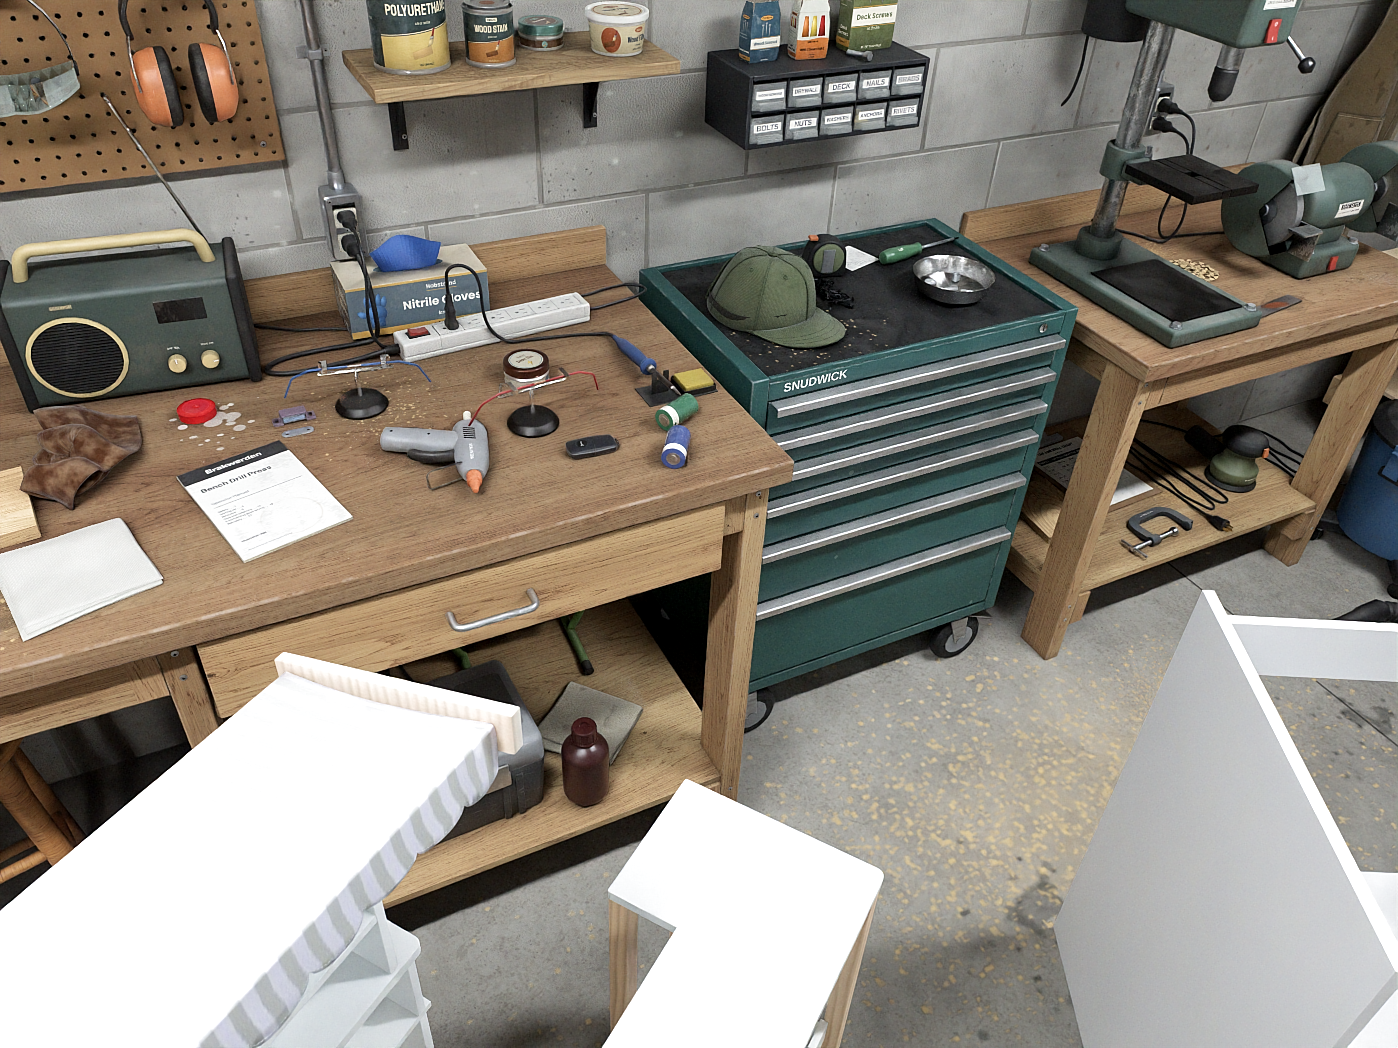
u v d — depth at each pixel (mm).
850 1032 1796
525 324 1746
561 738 1980
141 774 2137
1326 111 2625
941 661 2485
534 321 1751
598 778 1833
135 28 1441
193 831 803
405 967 1228
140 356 1528
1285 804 1232
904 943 1926
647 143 1906
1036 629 2499
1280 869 1235
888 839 2097
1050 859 2078
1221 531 2584
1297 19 2468
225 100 1440
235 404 1563
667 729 2024
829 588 2079
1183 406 3013
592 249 1952
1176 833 1497
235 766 859
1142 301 2102
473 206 1826
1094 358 2179
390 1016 1330
